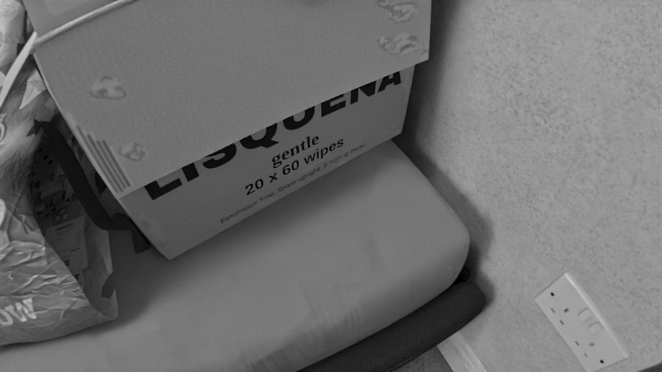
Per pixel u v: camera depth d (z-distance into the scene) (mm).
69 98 184
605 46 205
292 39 272
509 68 322
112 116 212
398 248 386
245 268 370
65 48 166
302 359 357
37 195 383
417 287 381
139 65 207
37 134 305
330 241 394
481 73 365
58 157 335
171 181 303
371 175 464
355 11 294
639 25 165
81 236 378
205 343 310
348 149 458
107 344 298
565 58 251
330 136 415
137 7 185
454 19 367
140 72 210
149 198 298
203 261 376
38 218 406
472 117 410
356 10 294
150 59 210
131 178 247
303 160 412
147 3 187
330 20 284
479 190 448
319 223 412
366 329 384
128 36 191
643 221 218
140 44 200
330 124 400
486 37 333
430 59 442
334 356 391
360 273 366
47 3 147
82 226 389
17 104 367
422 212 420
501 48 321
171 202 319
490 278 483
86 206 382
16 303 226
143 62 208
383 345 395
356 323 360
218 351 307
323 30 285
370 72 347
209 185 339
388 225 407
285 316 333
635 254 232
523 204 374
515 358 467
